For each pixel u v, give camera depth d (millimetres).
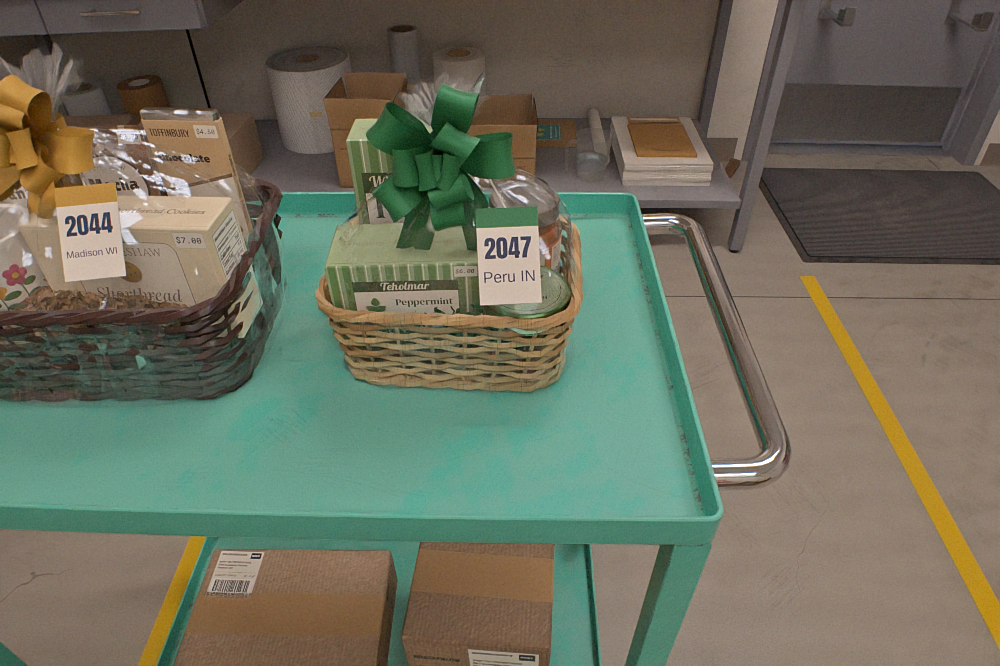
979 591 1285
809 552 1364
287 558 1111
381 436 542
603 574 1334
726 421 1647
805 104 2754
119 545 1388
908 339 1879
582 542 462
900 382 1745
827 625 1242
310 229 791
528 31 2448
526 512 485
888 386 1734
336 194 796
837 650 1205
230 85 2601
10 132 453
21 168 464
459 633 909
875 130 2819
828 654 1200
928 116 2769
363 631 1013
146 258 512
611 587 1312
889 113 2767
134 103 2367
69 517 459
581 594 1167
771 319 1954
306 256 746
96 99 2407
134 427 550
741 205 2106
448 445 534
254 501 493
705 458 483
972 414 1653
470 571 982
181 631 1114
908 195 2516
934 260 2182
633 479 506
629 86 2575
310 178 2241
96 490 501
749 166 2030
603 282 703
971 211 2423
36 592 1302
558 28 2438
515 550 1008
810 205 2456
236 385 581
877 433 1610
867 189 2552
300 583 1076
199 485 505
